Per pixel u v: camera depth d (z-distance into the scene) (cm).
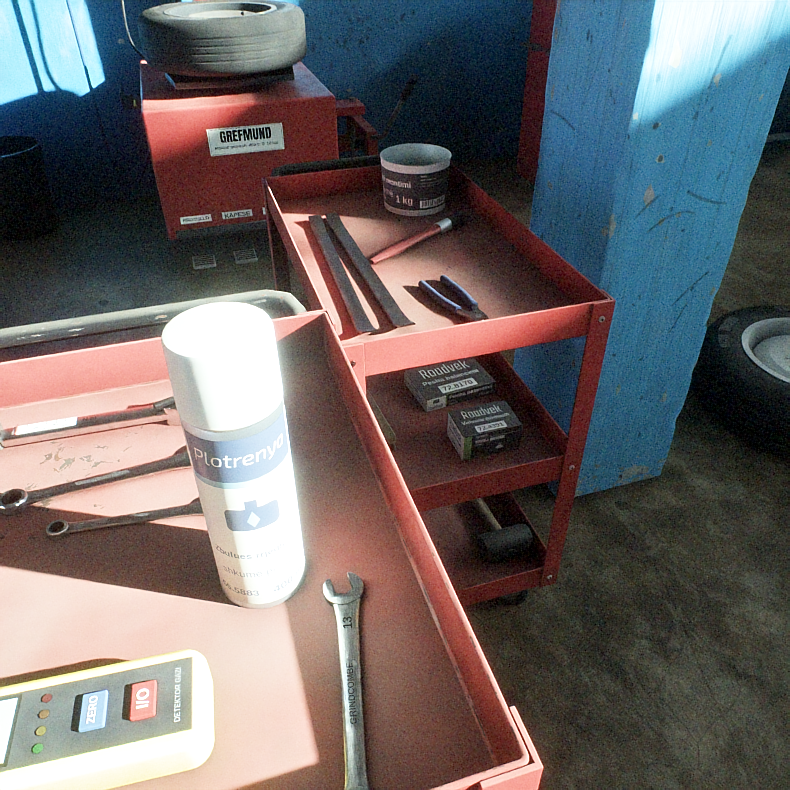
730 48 109.8
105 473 59.4
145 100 234.9
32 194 283.6
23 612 48.7
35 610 48.9
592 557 151.1
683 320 142.5
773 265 265.8
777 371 183.1
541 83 313.0
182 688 40.5
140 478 59.7
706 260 134.8
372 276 110.3
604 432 155.5
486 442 116.7
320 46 316.1
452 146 363.2
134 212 315.4
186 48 221.6
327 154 249.1
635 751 117.2
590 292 99.1
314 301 99.4
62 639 46.9
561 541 124.2
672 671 129.0
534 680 127.8
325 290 108.3
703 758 116.2
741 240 284.7
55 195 318.7
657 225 126.1
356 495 57.8
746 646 133.1
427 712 42.6
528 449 120.0
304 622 47.9
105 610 48.8
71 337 72.2
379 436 56.3
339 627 46.9
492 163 366.6
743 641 134.0
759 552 151.8
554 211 140.9
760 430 175.5
